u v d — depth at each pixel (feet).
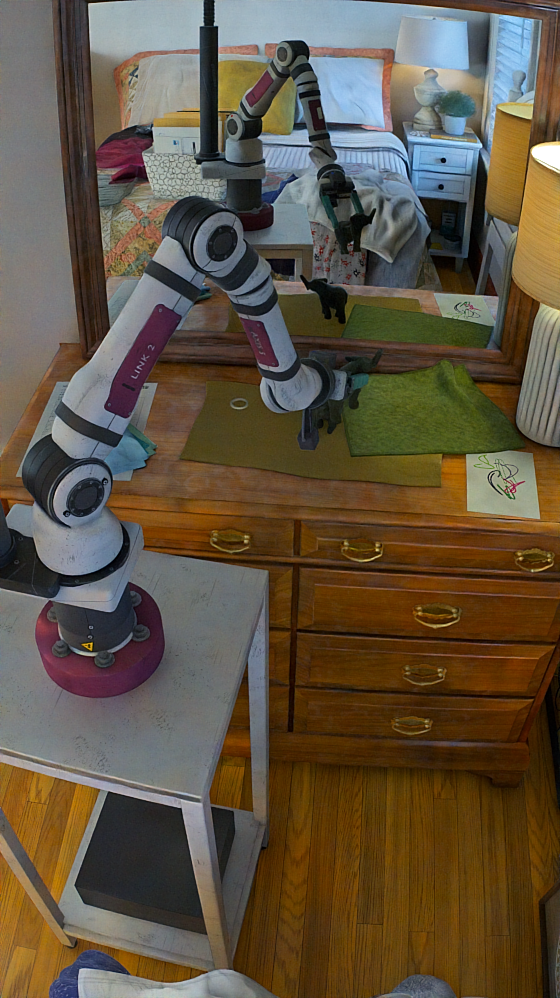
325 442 4.884
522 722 5.607
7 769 6.189
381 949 5.144
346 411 5.101
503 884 5.502
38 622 3.466
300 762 6.360
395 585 4.777
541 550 4.505
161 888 4.703
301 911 5.380
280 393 3.442
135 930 4.772
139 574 3.904
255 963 5.062
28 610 3.710
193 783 3.065
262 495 4.532
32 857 5.609
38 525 2.960
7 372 6.107
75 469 2.803
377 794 6.135
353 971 5.017
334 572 4.768
